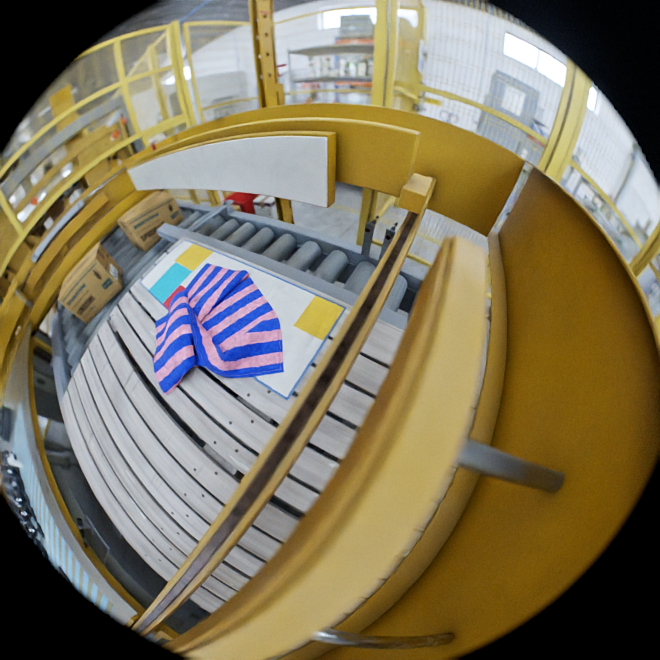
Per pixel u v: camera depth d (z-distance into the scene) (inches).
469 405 2.89
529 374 8.93
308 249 28.14
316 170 10.87
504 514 4.50
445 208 21.68
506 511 4.54
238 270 18.63
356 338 8.71
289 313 16.51
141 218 26.40
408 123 15.00
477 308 3.90
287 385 13.64
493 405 10.78
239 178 14.04
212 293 16.96
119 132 19.98
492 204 17.08
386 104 20.06
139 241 28.31
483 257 4.82
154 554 5.28
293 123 9.84
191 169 15.04
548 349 7.79
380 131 8.32
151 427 11.51
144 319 16.60
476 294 4.10
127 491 8.22
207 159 13.24
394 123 15.79
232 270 18.95
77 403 11.17
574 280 6.21
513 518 3.79
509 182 13.49
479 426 10.20
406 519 2.03
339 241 28.28
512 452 7.07
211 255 20.63
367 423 4.39
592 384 3.47
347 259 28.16
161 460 10.29
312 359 14.57
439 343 3.51
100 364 13.85
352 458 3.58
